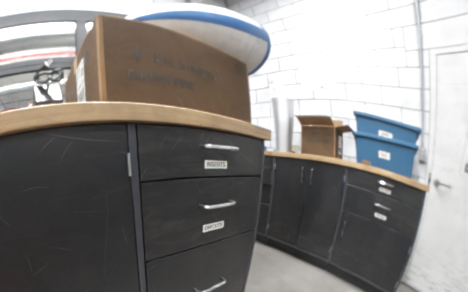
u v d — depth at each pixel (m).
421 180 0.447
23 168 0.312
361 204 0.817
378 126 0.549
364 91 0.640
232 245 0.662
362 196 0.795
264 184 1.566
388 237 0.654
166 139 0.414
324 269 1.237
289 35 0.946
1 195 0.310
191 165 0.469
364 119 0.636
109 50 0.299
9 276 0.370
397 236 0.581
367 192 0.749
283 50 1.147
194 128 0.432
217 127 0.436
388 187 0.579
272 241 1.692
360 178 0.771
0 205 0.316
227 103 0.490
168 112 0.370
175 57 0.365
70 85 0.554
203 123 0.415
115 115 0.329
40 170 0.328
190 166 0.468
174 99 0.415
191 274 0.616
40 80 0.327
